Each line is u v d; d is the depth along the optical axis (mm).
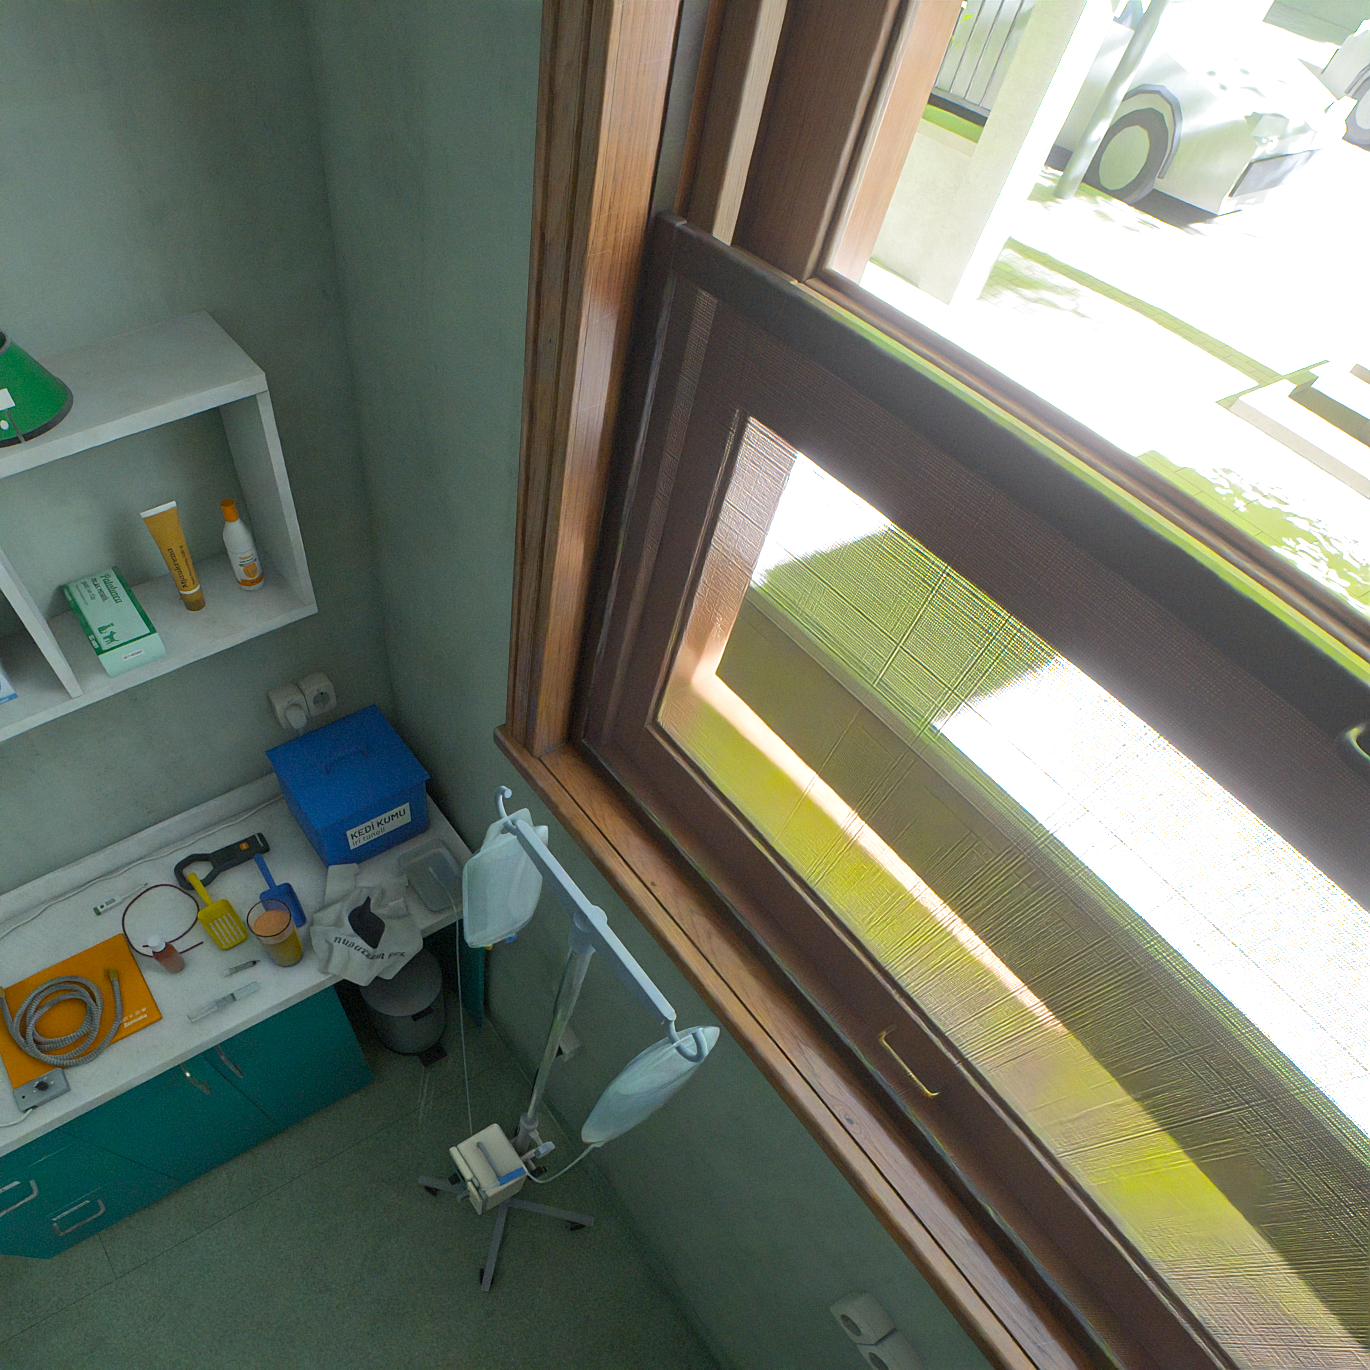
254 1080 1728
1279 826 421
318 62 718
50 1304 2036
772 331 529
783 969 939
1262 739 450
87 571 1049
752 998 958
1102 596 488
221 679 1323
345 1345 1999
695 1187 1469
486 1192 1266
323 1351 1993
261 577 1088
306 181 812
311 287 903
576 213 547
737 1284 1538
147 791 1444
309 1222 2129
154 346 830
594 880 1167
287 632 1314
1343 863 402
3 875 1422
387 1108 2265
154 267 808
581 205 539
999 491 462
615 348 640
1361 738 364
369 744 1444
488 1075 2308
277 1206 2146
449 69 583
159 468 988
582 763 1113
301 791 1398
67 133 684
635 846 1052
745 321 606
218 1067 1571
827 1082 913
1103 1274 718
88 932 1477
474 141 604
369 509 1197
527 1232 2120
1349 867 400
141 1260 2085
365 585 1318
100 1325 2015
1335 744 357
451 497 952
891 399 484
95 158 709
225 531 1017
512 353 708
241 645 1287
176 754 1408
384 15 609
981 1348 811
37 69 638
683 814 1070
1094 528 423
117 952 1443
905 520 580
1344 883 406
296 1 684
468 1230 2121
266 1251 2096
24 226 725
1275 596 430
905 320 546
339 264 890
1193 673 421
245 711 1410
